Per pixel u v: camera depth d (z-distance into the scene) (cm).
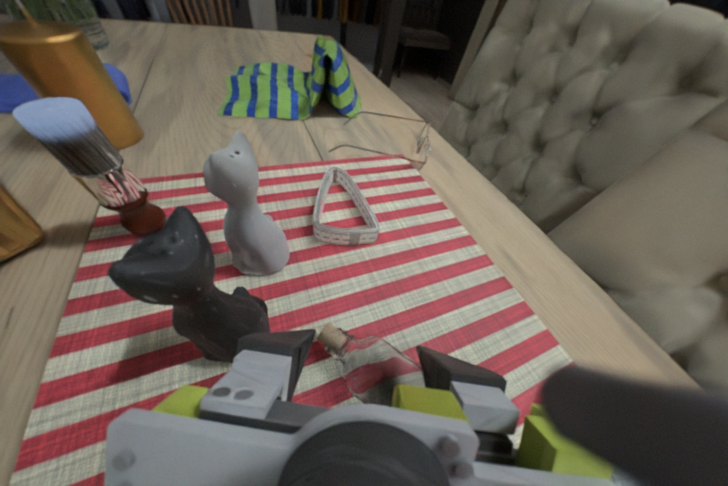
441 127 74.6
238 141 13.6
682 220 21.4
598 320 22.6
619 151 41.6
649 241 23.3
